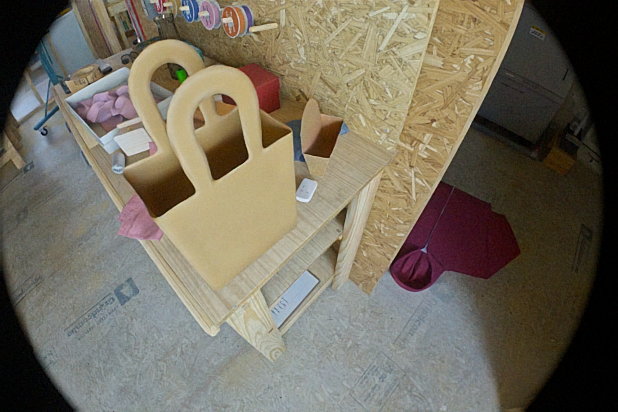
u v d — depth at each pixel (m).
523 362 1.076
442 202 1.641
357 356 1.155
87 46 2.723
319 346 1.186
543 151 1.933
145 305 1.308
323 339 1.204
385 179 0.747
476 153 1.920
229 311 0.427
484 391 1.026
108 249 1.508
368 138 0.669
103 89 0.863
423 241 1.482
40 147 2.150
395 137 0.607
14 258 1.461
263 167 0.340
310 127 0.566
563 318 1.170
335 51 0.578
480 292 1.300
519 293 1.281
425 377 1.086
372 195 0.775
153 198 0.363
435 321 1.229
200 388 1.084
